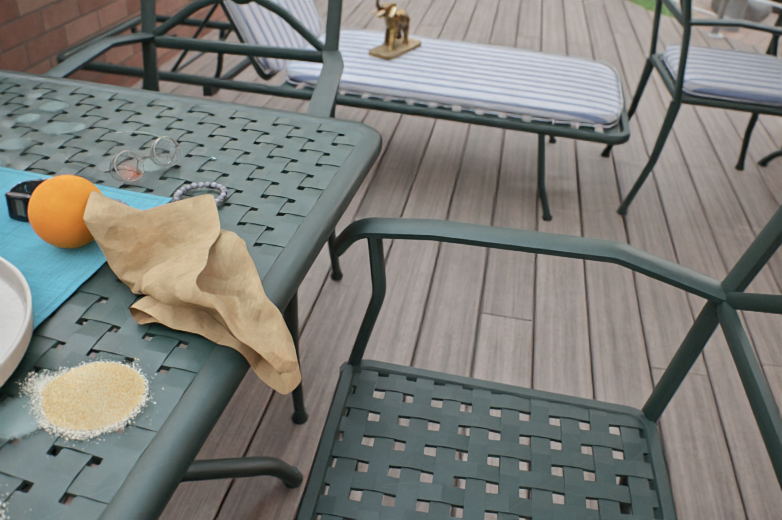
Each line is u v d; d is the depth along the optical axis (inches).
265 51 60.71
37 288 25.66
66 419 20.37
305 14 99.62
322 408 59.95
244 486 52.79
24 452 19.58
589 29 166.84
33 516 17.90
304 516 31.84
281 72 128.94
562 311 73.24
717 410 63.08
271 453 55.58
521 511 32.87
